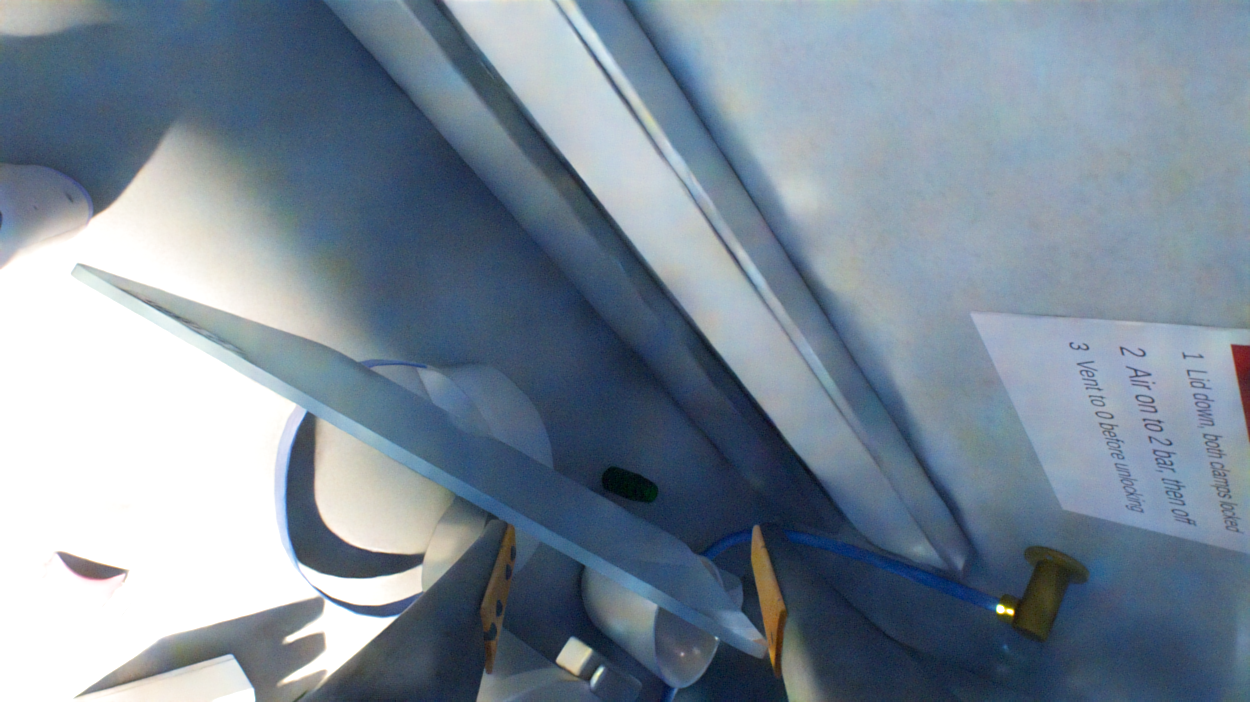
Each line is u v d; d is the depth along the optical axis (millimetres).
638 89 359
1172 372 341
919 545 604
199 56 427
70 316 402
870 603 930
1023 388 412
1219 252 283
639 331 601
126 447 424
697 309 492
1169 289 310
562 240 547
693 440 703
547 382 597
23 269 387
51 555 407
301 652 497
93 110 399
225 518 460
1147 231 294
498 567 130
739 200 408
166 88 419
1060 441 432
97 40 397
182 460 443
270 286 463
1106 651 644
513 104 469
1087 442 418
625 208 441
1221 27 223
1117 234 303
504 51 383
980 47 272
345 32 475
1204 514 410
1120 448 406
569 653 490
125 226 413
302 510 489
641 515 673
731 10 322
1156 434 380
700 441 709
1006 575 634
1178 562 470
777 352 478
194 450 446
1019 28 259
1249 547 411
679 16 341
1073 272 332
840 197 378
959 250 361
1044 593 540
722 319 484
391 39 455
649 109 364
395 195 506
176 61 420
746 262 421
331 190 480
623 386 645
